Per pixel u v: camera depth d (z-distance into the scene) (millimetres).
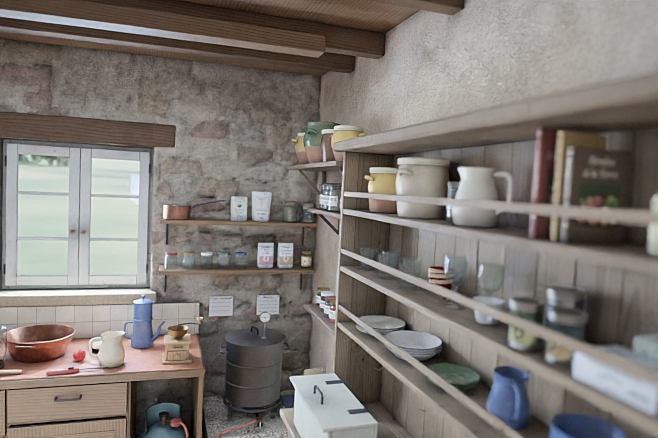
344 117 2881
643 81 719
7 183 2836
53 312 2851
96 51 2855
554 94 894
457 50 1730
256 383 2822
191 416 3108
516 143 1377
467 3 1675
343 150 2010
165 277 3041
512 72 1467
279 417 2946
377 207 1876
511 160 1397
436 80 1884
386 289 1645
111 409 2423
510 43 1475
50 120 2801
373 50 2294
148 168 3075
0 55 2711
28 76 2758
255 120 3192
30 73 2761
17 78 2742
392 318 2026
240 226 3188
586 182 968
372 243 2127
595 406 1097
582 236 974
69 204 2948
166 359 2579
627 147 1039
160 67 2974
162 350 2776
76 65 2841
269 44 1971
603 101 787
